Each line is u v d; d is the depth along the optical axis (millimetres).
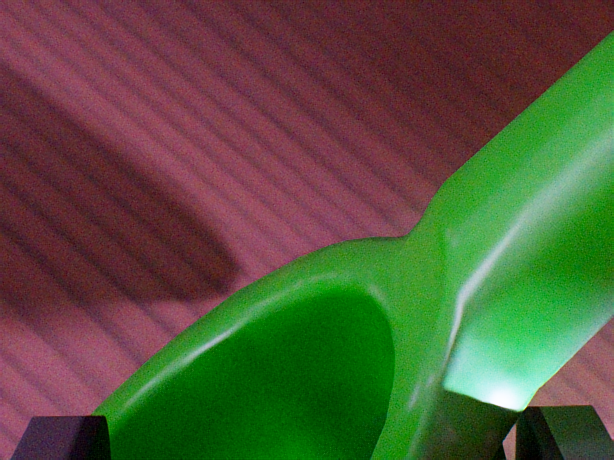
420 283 143
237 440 177
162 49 170
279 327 170
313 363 172
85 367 189
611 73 130
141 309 184
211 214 177
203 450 177
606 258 130
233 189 175
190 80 171
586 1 157
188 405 175
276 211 175
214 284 180
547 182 130
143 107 174
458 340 132
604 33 157
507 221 131
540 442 139
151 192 178
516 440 154
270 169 173
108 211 180
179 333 179
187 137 174
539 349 133
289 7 165
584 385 173
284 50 167
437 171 168
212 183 175
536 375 135
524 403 136
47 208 182
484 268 132
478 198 135
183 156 175
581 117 130
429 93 165
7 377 193
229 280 180
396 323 144
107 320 186
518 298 131
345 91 167
